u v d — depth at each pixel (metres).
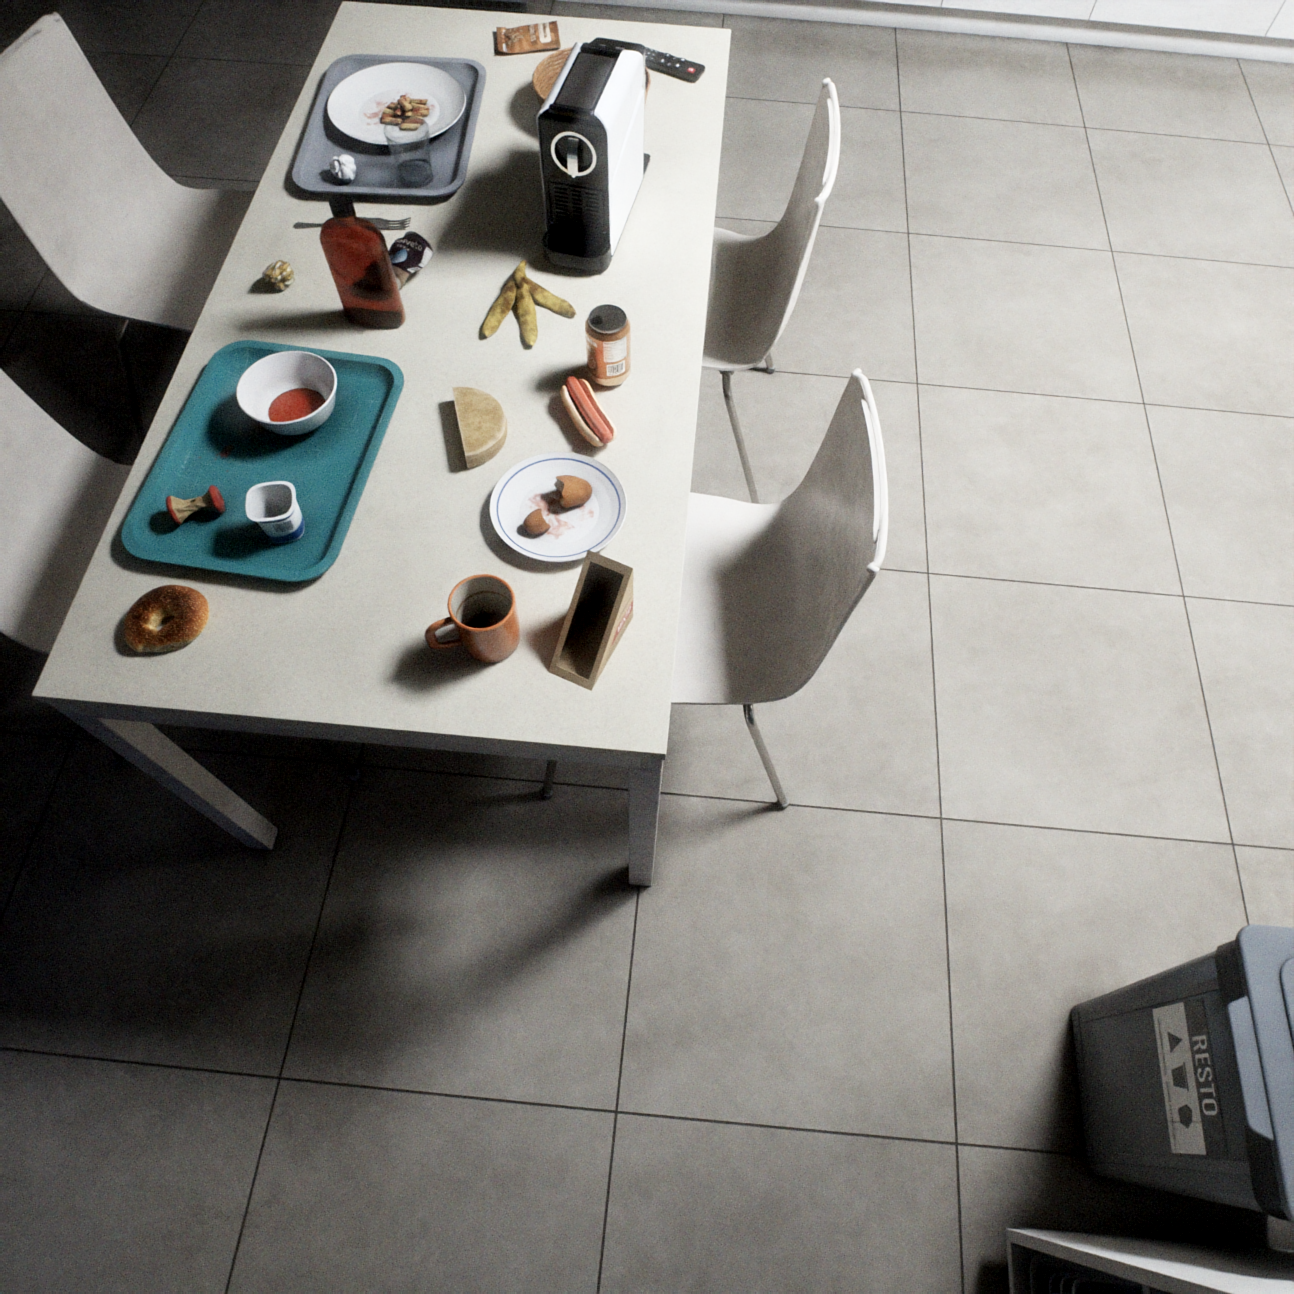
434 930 1.750
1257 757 1.950
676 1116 1.614
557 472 1.319
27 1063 1.627
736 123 2.907
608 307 1.331
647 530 1.287
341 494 1.299
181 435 1.320
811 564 1.592
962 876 1.820
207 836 1.823
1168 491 2.272
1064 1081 1.652
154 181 2.021
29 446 1.545
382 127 1.671
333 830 1.834
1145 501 2.256
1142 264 2.652
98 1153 1.566
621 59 1.379
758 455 2.293
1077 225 2.723
